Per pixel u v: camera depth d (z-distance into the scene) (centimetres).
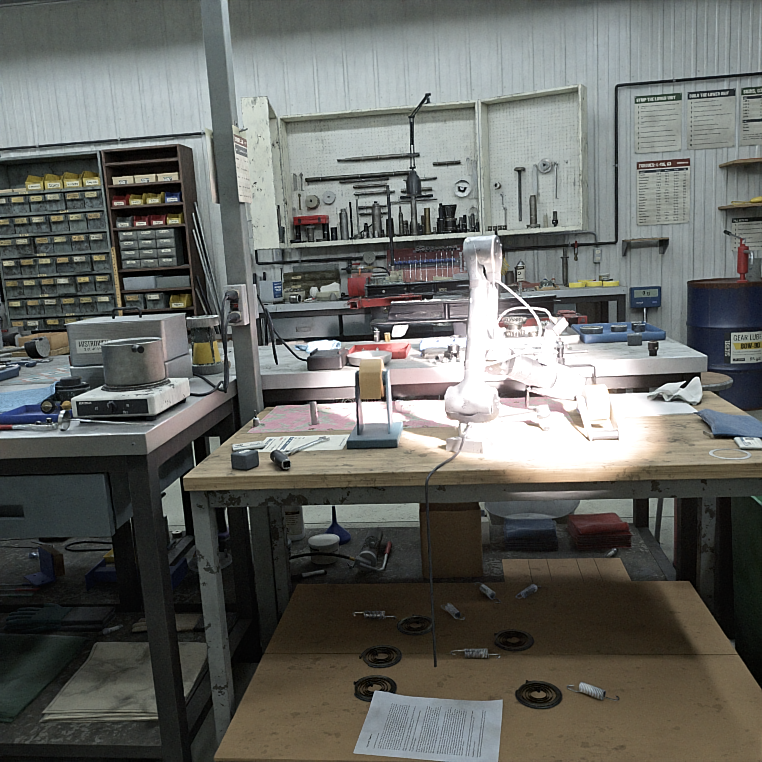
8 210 581.8
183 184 562.3
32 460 166.2
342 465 162.3
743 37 530.8
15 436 164.0
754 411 514.0
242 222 214.0
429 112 558.5
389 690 175.8
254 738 162.3
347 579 258.9
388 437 175.0
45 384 234.0
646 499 286.9
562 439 172.5
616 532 271.3
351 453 171.4
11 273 590.2
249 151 485.9
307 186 577.9
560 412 198.6
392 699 172.8
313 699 175.1
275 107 573.6
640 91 544.1
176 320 212.0
